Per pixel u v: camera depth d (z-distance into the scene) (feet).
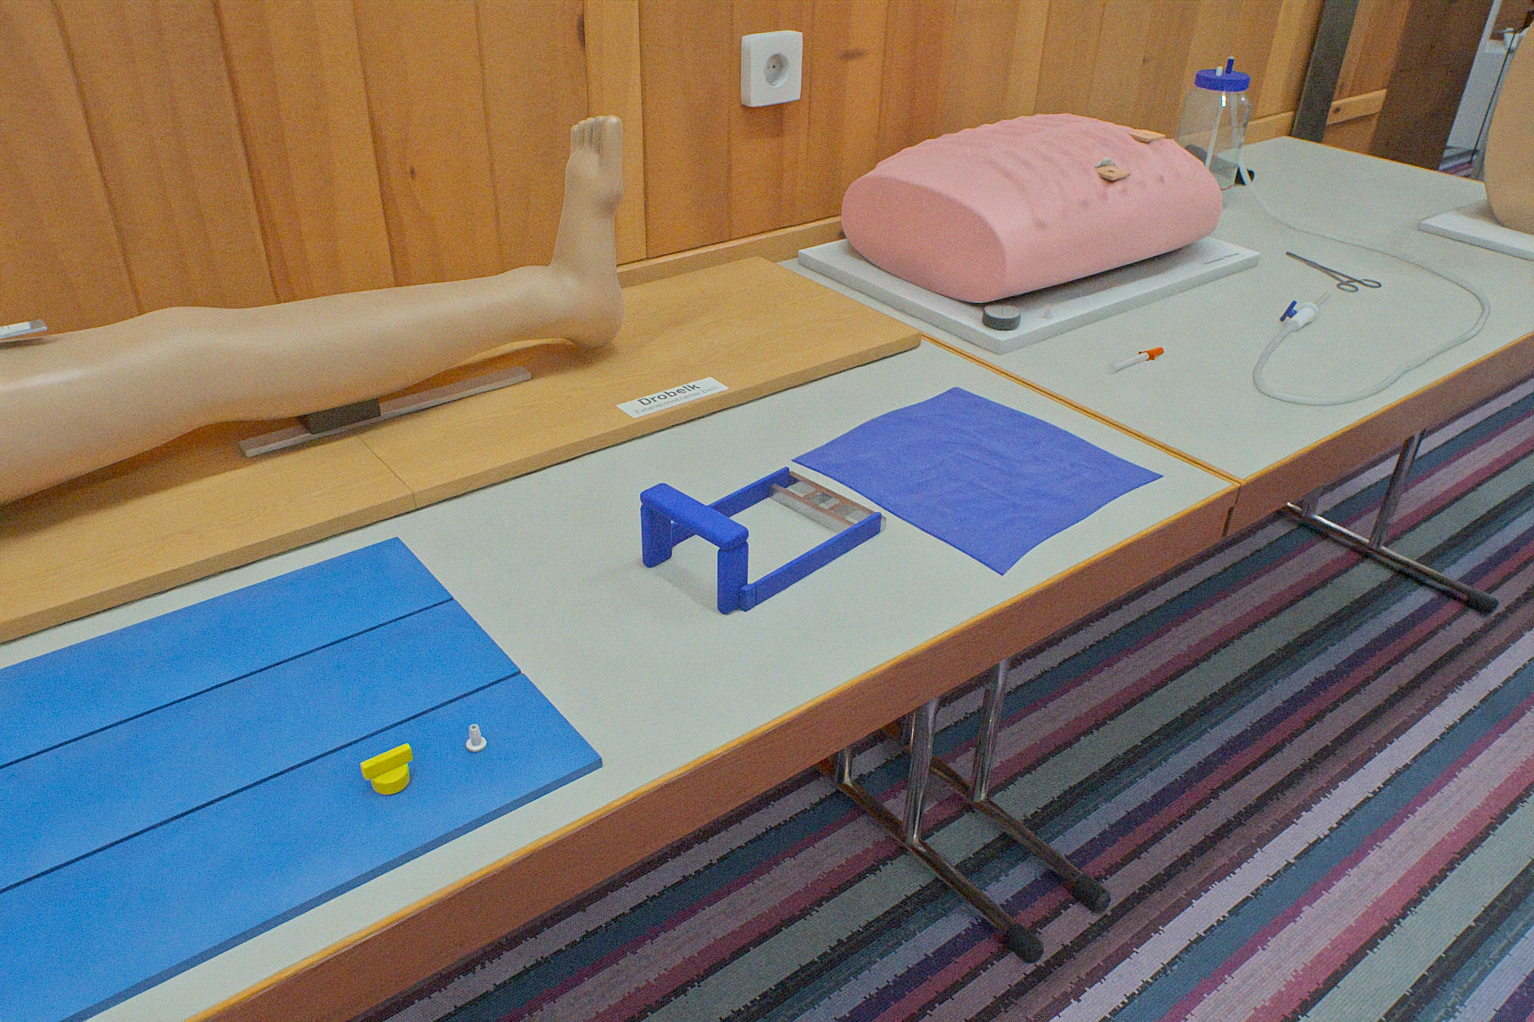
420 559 3.294
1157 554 3.632
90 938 2.135
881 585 3.236
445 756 2.560
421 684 2.772
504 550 3.341
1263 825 5.779
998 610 3.163
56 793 2.443
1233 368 4.511
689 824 2.737
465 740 2.604
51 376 3.078
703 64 4.749
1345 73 7.834
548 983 4.934
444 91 4.145
